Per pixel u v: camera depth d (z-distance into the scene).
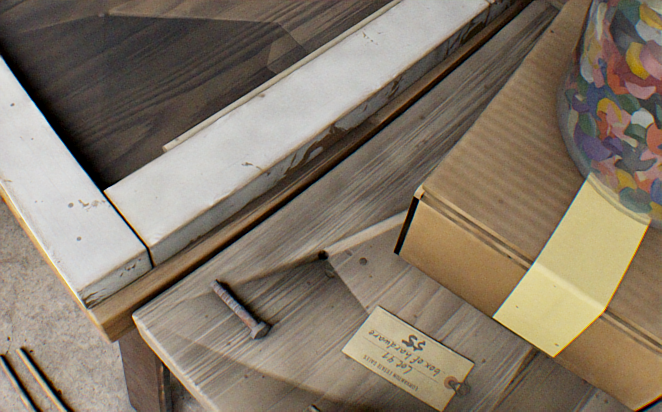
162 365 0.752
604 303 0.275
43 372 0.976
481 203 0.327
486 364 0.328
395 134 0.453
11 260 1.134
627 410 0.291
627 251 0.295
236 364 0.338
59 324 1.045
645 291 0.278
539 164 0.342
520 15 0.538
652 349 0.260
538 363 0.324
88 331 1.038
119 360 1.001
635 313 0.270
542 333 0.318
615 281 0.283
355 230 0.400
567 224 0.311
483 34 0.522
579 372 0.312
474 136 0.359
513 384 0.317
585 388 0.307
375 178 0.428
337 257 0.387
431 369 0.329
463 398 0.314
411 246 0.370
